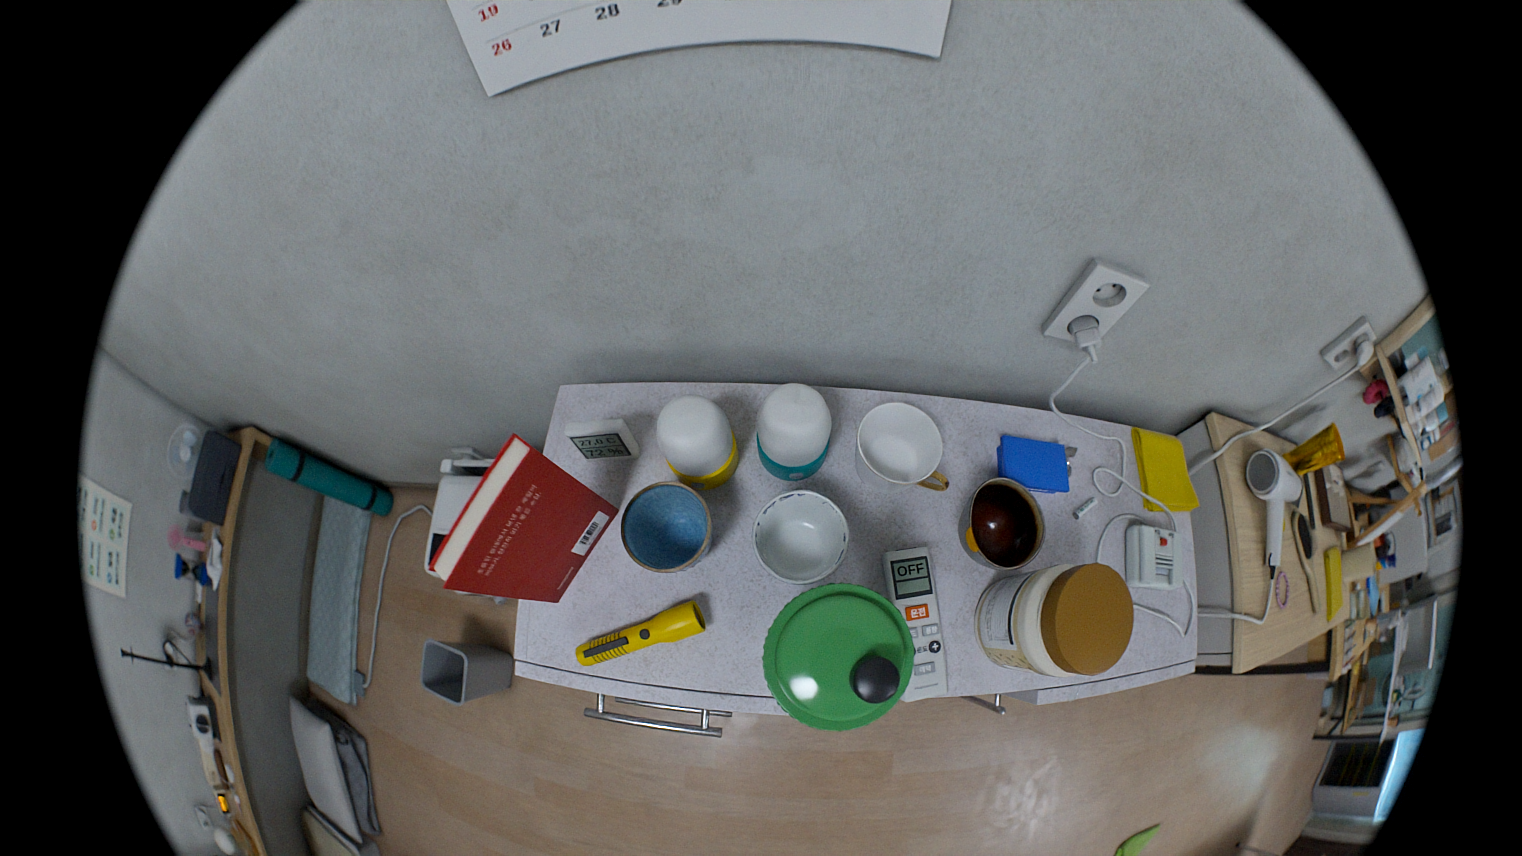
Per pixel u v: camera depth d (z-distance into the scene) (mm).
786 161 250
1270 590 339
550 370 554
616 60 157
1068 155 189
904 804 994
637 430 487
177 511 402
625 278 381
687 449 373
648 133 222
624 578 442
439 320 412
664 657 420
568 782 1024
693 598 436
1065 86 134
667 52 157
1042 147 191
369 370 499
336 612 1118
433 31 81
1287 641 320
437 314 400
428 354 483
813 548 438
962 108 181
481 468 721
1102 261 275
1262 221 130
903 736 1052
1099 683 392
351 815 799
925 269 347
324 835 686
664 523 441
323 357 431
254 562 844
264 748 656
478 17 86
